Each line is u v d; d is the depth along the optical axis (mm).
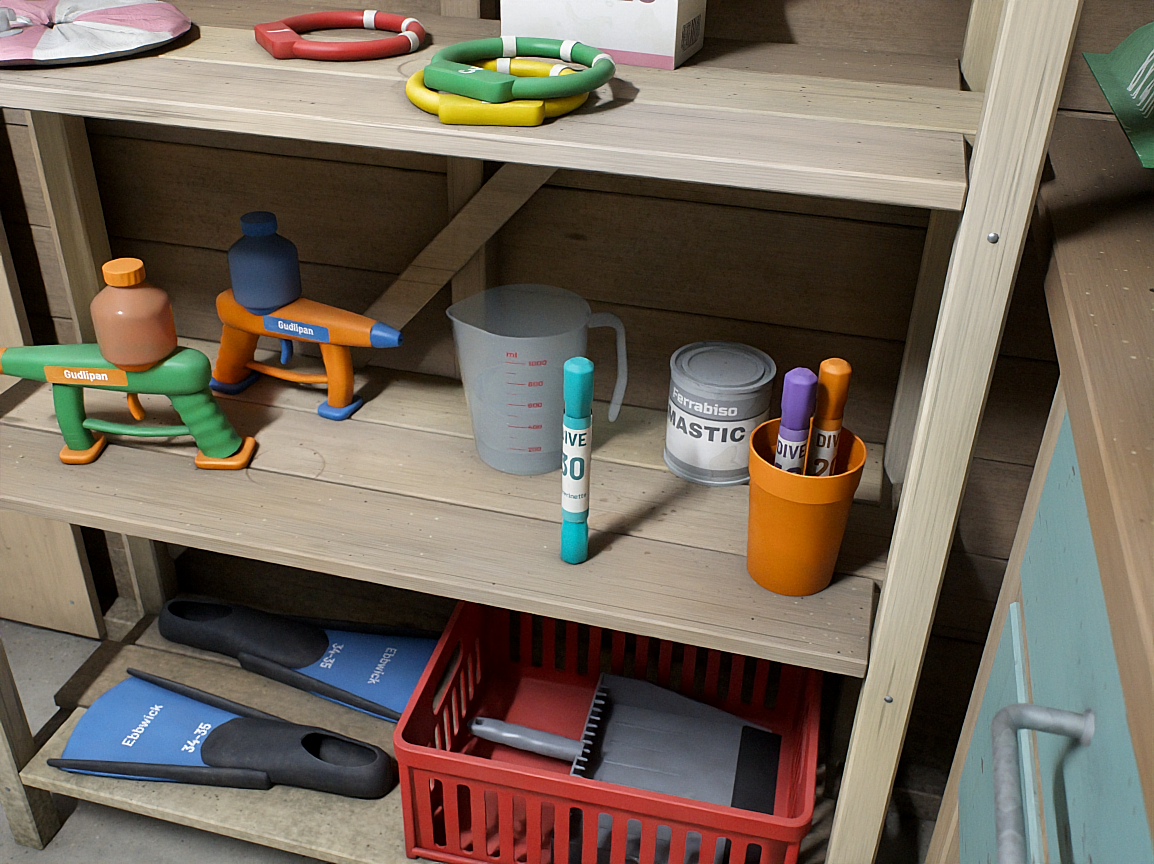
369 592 1517
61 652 1616
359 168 1205
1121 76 848
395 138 761
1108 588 456
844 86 861
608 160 729
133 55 899
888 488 1133
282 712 1350
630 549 993
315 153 1210
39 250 1373
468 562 973
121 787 1251
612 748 1303
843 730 1306
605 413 1191
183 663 1417
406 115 775
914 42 1001
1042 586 638
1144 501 470
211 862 1324
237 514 1025
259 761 1243
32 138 1238
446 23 1019
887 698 886
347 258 1265
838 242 1109
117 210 1314
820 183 701
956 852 855
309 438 1137
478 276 1179
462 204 1142
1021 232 682
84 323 1299
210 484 1065
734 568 973
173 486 1061
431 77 774
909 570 823
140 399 1195
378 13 984
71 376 1040
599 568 970
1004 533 1222
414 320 1283
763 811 1233
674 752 1298
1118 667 425
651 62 896
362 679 1378
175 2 1071
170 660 1421
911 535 808
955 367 736
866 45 1012
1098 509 492
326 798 1244
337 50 886
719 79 871
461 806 1232
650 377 1240
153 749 1278
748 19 1027
